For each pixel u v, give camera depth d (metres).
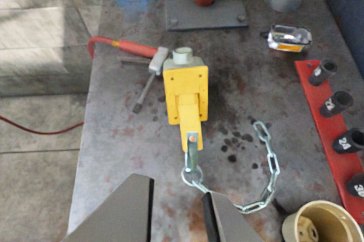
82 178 0.433
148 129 0.475
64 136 1.436
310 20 0.604
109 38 0.563
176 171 0.435
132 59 0.531
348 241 0.323
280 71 0.534
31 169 1.348
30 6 0.931
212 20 0.595
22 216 1.235
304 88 0.504
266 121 0.478
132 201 0.068
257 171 0.432
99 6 0.945
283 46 0.550
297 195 0.412
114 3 0.648
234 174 0.431
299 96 0.503
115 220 0.060
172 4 0.625
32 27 1.029
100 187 0.425
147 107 0.498
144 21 0.614
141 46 0.539
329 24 0.597
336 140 0.435
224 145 0.456
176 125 0.478
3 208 1.255
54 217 1.230
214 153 0.449
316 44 0.568
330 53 0.554
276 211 0.401
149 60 0.555
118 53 0.567
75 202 0.415
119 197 0.068
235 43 0.574
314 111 0.478
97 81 0.531
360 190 0.370
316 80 0.490
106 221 0.059
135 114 0.491
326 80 0.511
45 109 1.524
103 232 0.056
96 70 0.545
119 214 0.062
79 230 0.054
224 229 0.071
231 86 0.518
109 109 0.498
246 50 0.563
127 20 0.617
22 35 1.069
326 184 0.420
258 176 0.428
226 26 0.585
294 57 0.551
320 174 0.428
